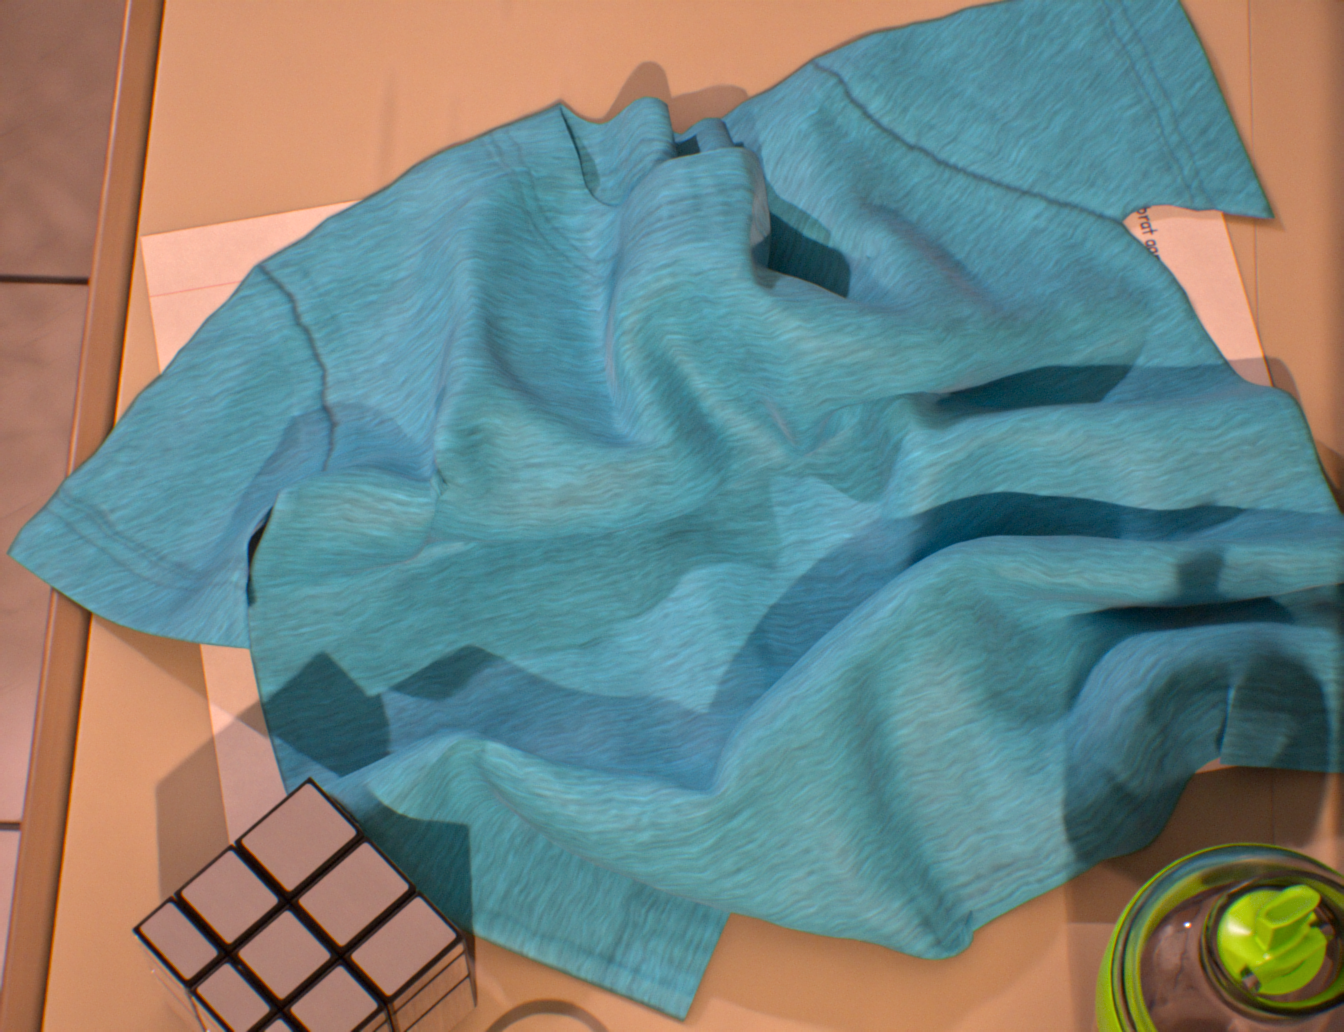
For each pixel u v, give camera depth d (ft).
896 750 3.012
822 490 3.182
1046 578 3.031
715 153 3.194
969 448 3.109
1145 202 3.301
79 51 6.461
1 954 5.757
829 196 3.259
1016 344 3.172
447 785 2.981
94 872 3.051
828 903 2.975
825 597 3.141
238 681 3.120
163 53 3.389
